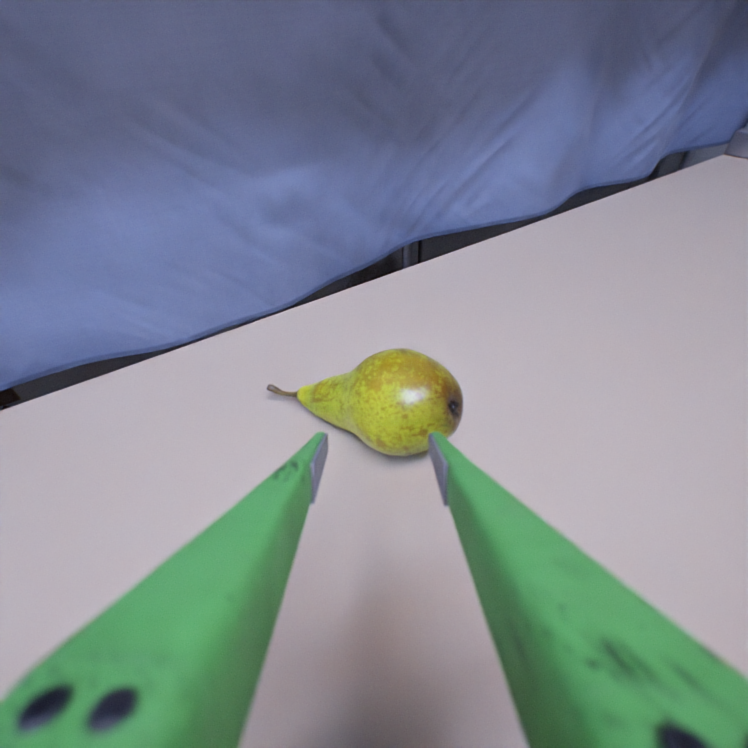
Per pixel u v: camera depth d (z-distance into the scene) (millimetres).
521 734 149
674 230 400
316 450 147
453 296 349
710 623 169
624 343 290
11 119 226
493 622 78
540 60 355
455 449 141
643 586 179
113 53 224
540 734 57
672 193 459
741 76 502
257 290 333
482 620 174
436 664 164
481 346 300
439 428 200
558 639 55
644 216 426
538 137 392
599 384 265
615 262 367
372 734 151
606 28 358
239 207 291
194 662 53
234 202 288
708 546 189
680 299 322
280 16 247
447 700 156
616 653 52
